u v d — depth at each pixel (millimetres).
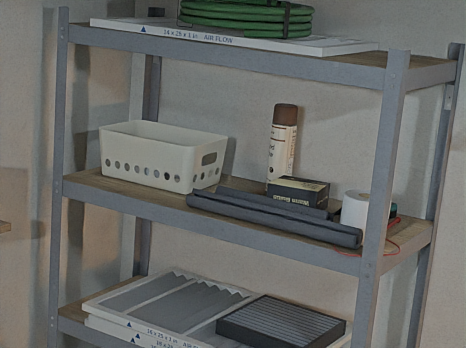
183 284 2408
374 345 2241
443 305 2120
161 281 2452
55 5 2191
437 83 1862
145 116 2482
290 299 2356
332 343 2105
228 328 2077
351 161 2188
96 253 2548
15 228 2230
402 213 2137
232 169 2386
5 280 2237
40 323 2393
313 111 2222
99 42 2041
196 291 2402
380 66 1696
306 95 2225
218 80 2361
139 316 2194
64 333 2494
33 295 2344
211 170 2280
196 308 2276
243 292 2388
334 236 1809
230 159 2384
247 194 2021
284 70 1789
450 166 2052
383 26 2082
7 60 2088
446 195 2069
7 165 2160
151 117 2491
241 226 1913
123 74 2487
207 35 1918
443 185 2054
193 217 1979
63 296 2456
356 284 2239
